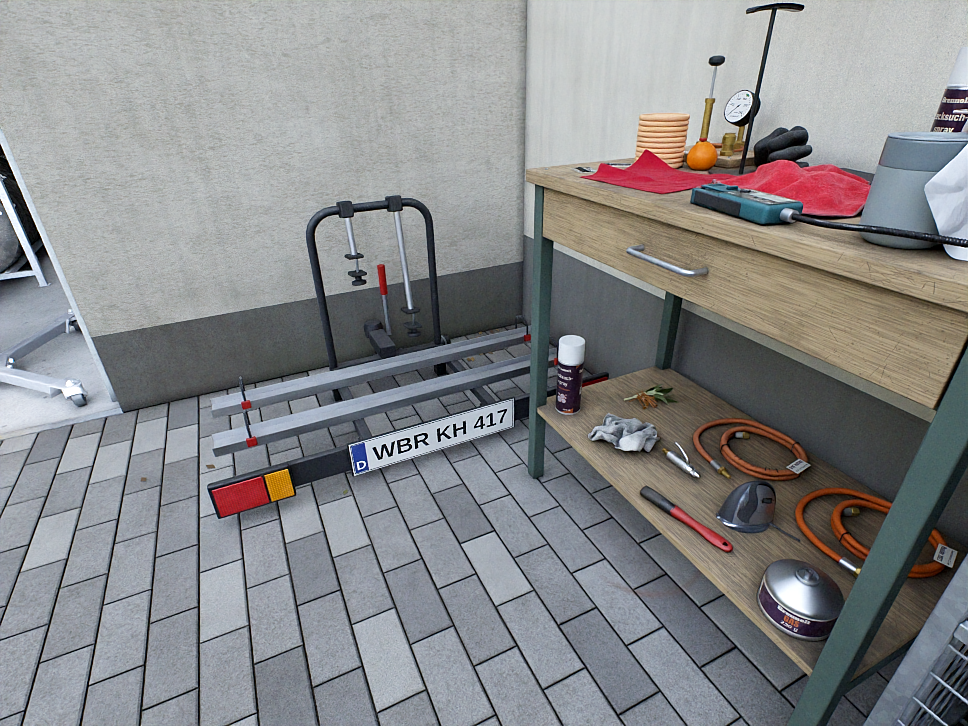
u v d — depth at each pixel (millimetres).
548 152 1972
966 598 531
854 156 1028
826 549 948
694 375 1552
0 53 1373
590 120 1714
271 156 1742
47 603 1195
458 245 2173
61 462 1644
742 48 1186
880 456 1115
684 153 1095
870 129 993
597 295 1897
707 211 757
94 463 1647
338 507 1440
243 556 1309
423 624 1127
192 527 1389
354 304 2089
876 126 983
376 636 1105
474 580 1222
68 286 1734
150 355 1846
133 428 1800
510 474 1542
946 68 872
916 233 543
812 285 636
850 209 715
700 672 1022
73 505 1475
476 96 1945
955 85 762
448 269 2201
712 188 771
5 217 2937
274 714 974
